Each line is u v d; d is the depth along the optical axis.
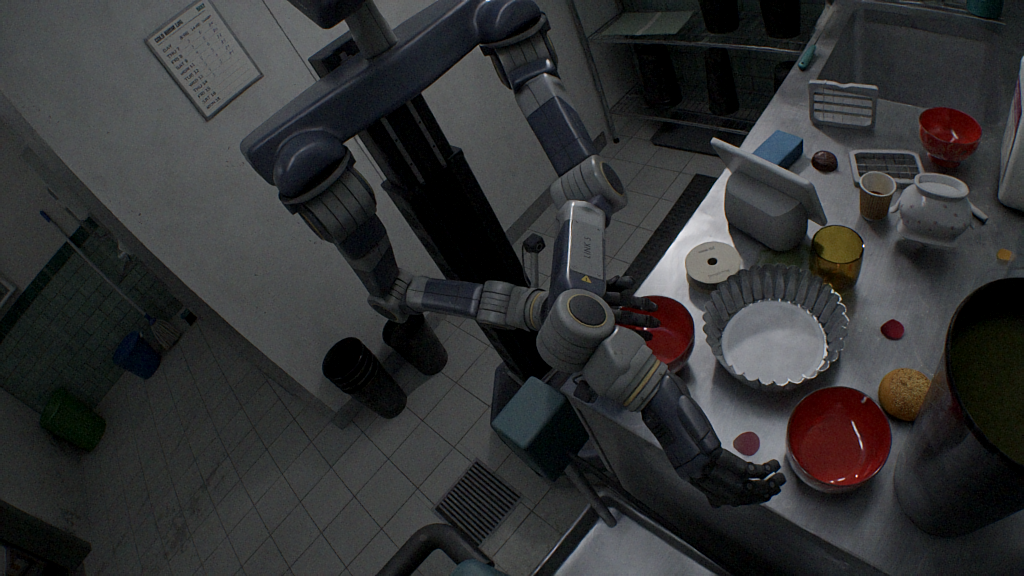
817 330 0.614
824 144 0.820
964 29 0.870
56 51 0.934
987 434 0.397
